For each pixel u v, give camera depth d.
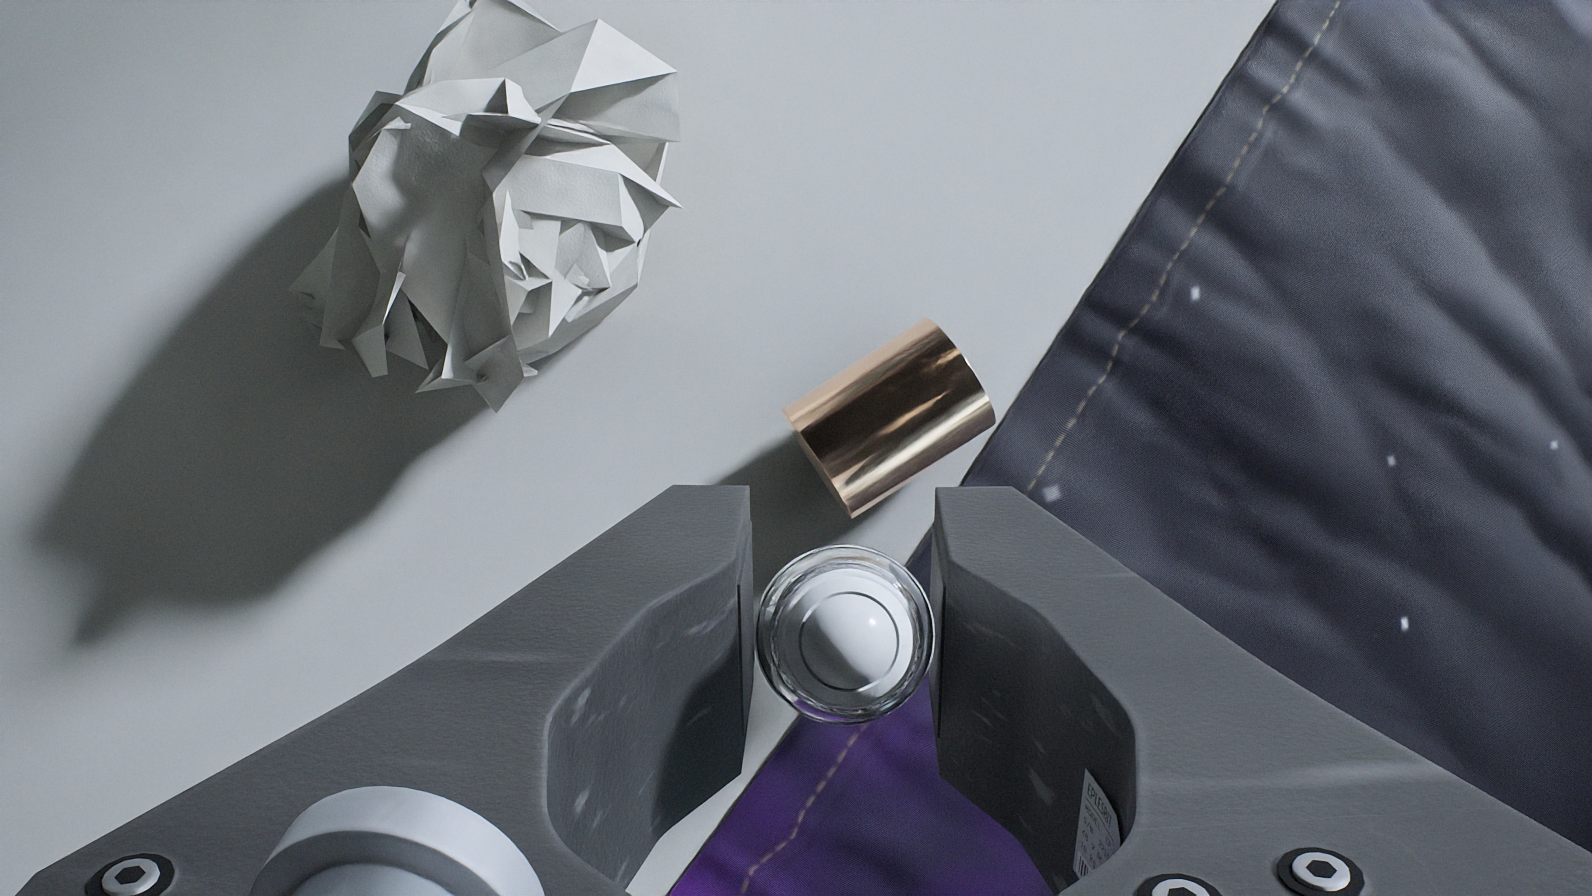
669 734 0.120
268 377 0.199
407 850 0.062
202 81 0.204
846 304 0.202
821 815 0.193
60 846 0.190
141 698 0.193
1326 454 0.201
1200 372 0.202
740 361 0.201
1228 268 0.204
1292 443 0.201
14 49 0.204
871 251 0.203
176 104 0.203
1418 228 0.206
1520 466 0.202
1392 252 0.205
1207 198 0.205
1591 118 0.209
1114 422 0.201
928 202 0.205
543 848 0.080
